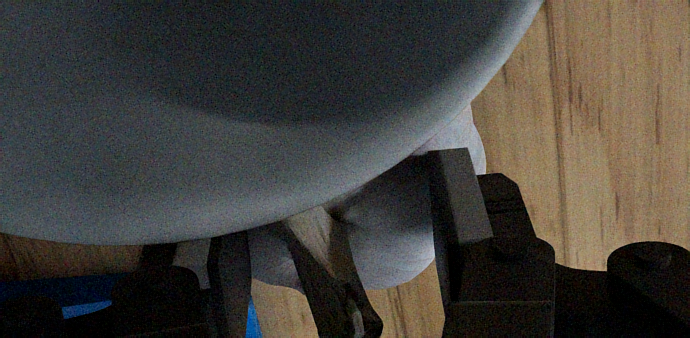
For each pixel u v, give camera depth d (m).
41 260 0.268
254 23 0.138
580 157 0.250
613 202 0.258
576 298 0.153
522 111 0.242
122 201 0.119
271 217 0.116
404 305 0.278
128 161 0.123
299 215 0.192
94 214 0.118
